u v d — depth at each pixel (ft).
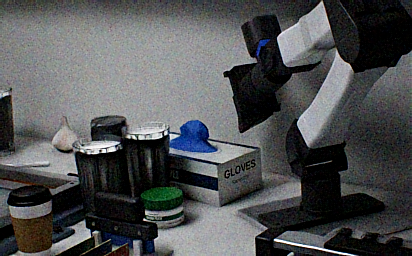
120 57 6.292
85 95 6.558
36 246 4.594
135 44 6.191
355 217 4.885
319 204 4.822
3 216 4.784
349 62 4.181
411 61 5.129
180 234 4.877
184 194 5.411
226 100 5.887
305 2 5.404
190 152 5.455
